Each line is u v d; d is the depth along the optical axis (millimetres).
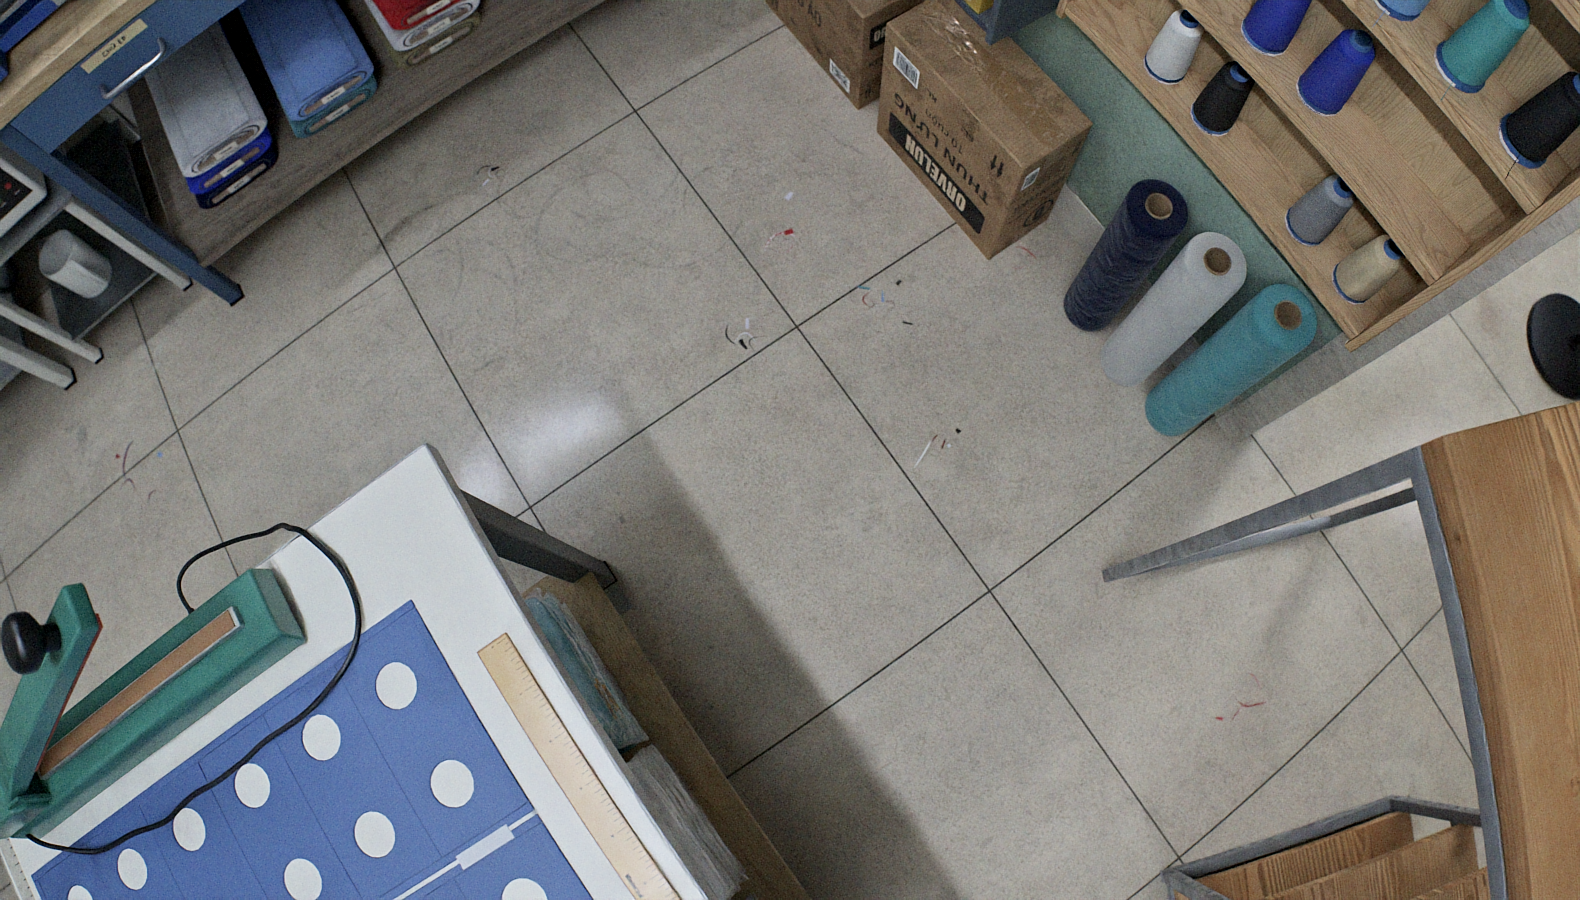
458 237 1789
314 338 1744
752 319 1726
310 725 784
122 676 745
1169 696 1533
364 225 1805
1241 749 1504
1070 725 1527
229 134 1516
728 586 1604
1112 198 1545
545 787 768
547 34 1911
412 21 1579
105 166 1756
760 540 1623
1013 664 1557
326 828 756
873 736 1533
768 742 1535
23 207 1321
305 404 1709
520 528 1117
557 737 774
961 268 1743
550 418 1688
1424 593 1559
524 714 780
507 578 833
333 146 1662
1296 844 1454
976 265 1744
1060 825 1484
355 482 1666
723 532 1628
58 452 1700
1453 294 957
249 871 745
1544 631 595
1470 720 629
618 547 1625
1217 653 1549
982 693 1546
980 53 1462
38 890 732
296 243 1801
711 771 1355
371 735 778
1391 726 1499
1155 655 1552
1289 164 1093
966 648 1567
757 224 1776
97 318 1657
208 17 1181
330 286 1772
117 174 1748
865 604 1590
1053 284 1731
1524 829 559
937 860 1476
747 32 1895
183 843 753
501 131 1850
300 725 781
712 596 1600
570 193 1805
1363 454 1631
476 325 1739
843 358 1703
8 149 1253
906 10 1599
